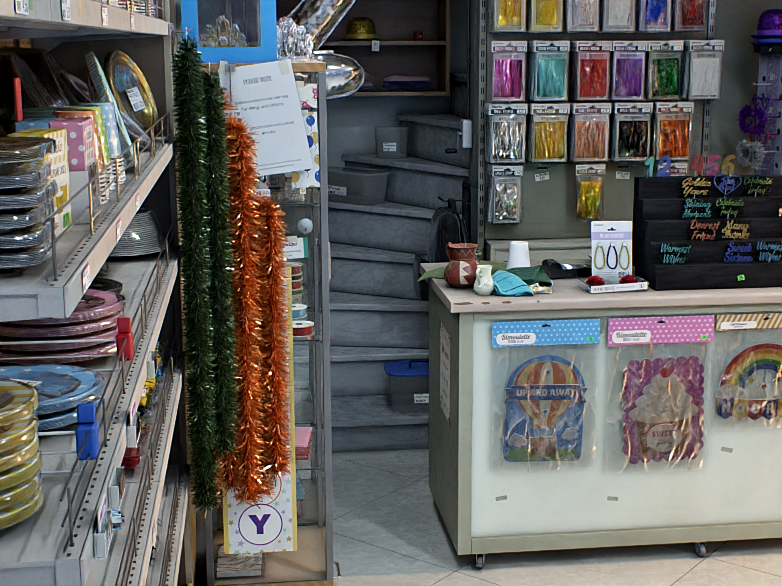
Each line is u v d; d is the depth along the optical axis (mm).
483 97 5012
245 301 3169
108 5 1622
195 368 3039
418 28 6048
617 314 3813
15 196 1215
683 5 4914
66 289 1190
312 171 3251
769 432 3977
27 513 1318
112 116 2042
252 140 3119
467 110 5166
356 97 6085
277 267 3235
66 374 1769
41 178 1272
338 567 3718
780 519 4045
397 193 5813
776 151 4850
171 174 3180
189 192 2955
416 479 4762
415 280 5092
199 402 3045
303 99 3210
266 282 3250
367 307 5433
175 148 3033
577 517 3955
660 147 5024
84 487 1447
